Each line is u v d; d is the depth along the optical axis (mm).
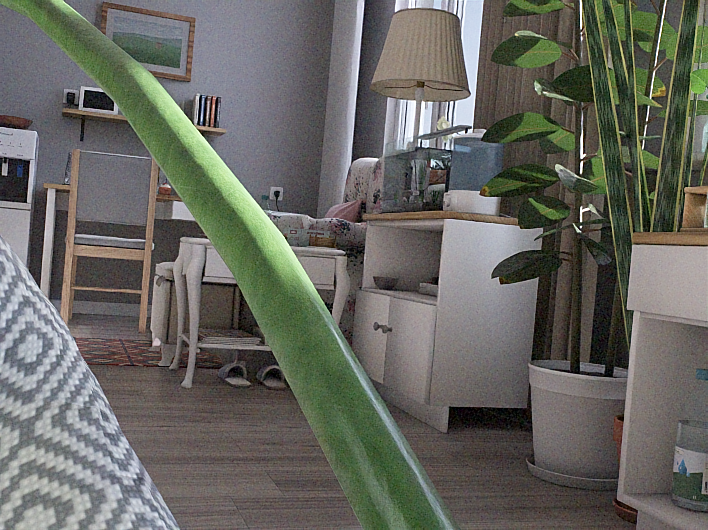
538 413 2046
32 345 159
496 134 2135
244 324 3442
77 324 4475
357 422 178
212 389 2869
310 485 1809
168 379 2995
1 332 154
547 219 2255
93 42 294
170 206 4806
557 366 2210
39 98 4961
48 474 148
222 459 1963
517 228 2520
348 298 3579
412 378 2543
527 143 2829
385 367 2764
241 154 5362
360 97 5524
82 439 153
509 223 2510
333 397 182
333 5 5510
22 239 4620
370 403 181
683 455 1526
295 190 5488
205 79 5266
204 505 1613
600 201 2418
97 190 4229
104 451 153
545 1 2125
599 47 1814
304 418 2512
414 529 163
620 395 1958
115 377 2946
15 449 150
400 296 2740
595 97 1824
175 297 3270
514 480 1998
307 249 2953
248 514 1582
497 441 2420
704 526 1427
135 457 163
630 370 1599
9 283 159
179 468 1856
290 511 1621
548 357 2594
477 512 1717
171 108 257
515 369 2542
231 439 2168
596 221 1969
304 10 5449
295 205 5493
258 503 1654
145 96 262
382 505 167
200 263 2841
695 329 1631
